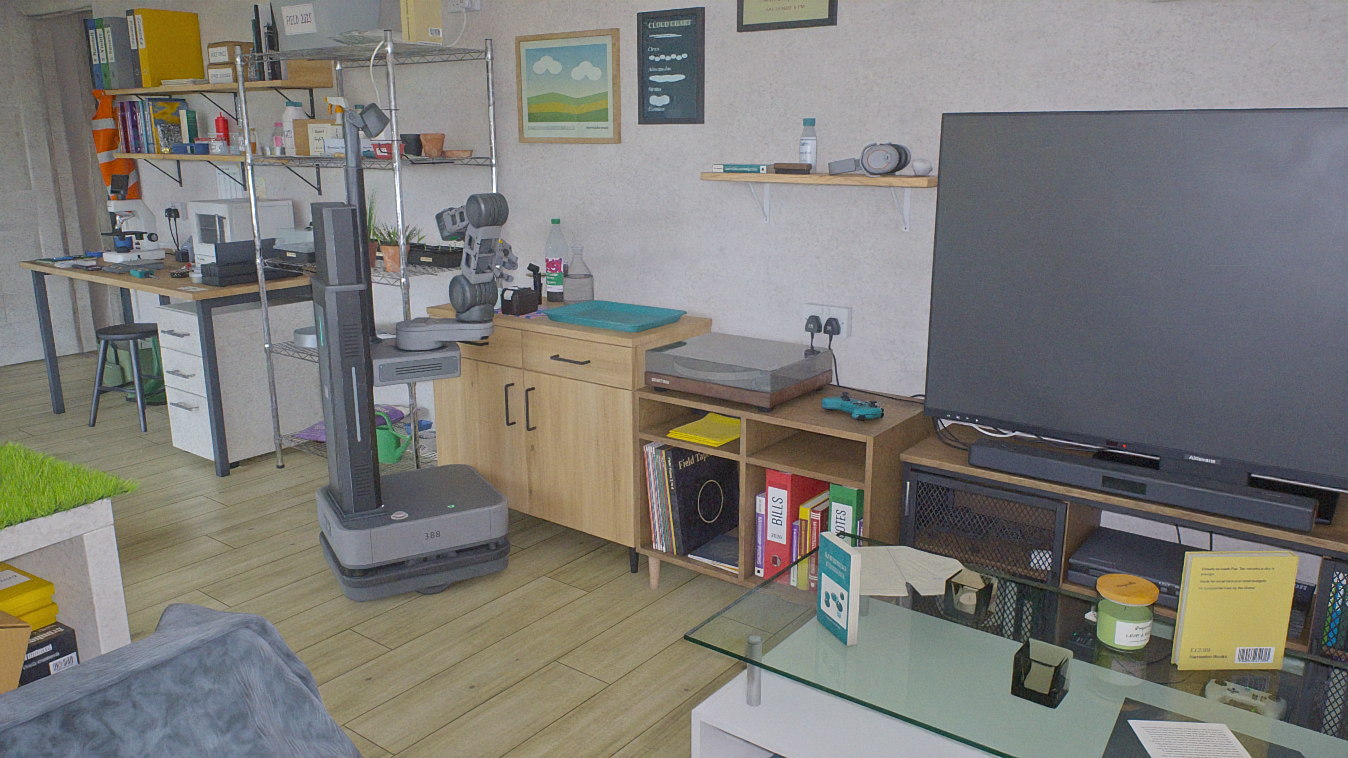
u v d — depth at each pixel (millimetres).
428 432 3899
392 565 2911
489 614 2853
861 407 2536
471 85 3657
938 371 2518
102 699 1349
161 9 4856
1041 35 2428
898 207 2676
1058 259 2286
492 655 2631
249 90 4416
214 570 3146
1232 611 1703
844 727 1817
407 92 3879
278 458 4085
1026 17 2441
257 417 4140
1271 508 2000
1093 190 2211
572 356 3024
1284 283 2024
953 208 2412
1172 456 2217
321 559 3224
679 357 2887
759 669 1868
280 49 3976
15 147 5776
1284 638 1717
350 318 2765
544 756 2206
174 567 3169
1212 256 2094
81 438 4506
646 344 2925
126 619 1628
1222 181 2056
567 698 2430
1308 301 2005
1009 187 2322
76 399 5163
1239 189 2040
